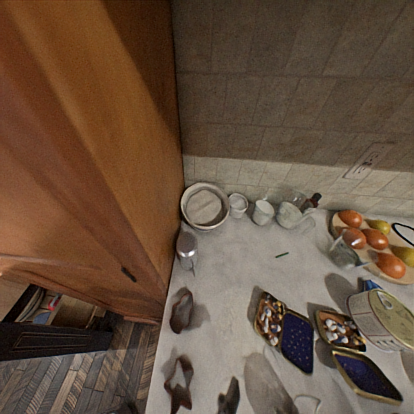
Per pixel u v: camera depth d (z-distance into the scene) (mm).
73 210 125
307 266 424
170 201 355
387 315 298
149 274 240
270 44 283
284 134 397
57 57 78
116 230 142
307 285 390
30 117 70
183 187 547
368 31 259
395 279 387
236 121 387
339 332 318
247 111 368
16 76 62
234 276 403
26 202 125
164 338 315
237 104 360
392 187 472
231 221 530
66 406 806
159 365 288
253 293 375
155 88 217
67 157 87
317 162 442
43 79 72
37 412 791
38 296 892
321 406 258
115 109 129
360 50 275
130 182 162
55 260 268
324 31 264
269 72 312
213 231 500
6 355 443
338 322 330
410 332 280
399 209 532
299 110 354
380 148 389
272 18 261
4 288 410
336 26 259
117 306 714
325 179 480
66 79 84
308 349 281
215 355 299
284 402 260
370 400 263
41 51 71
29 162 91
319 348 308
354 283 395
